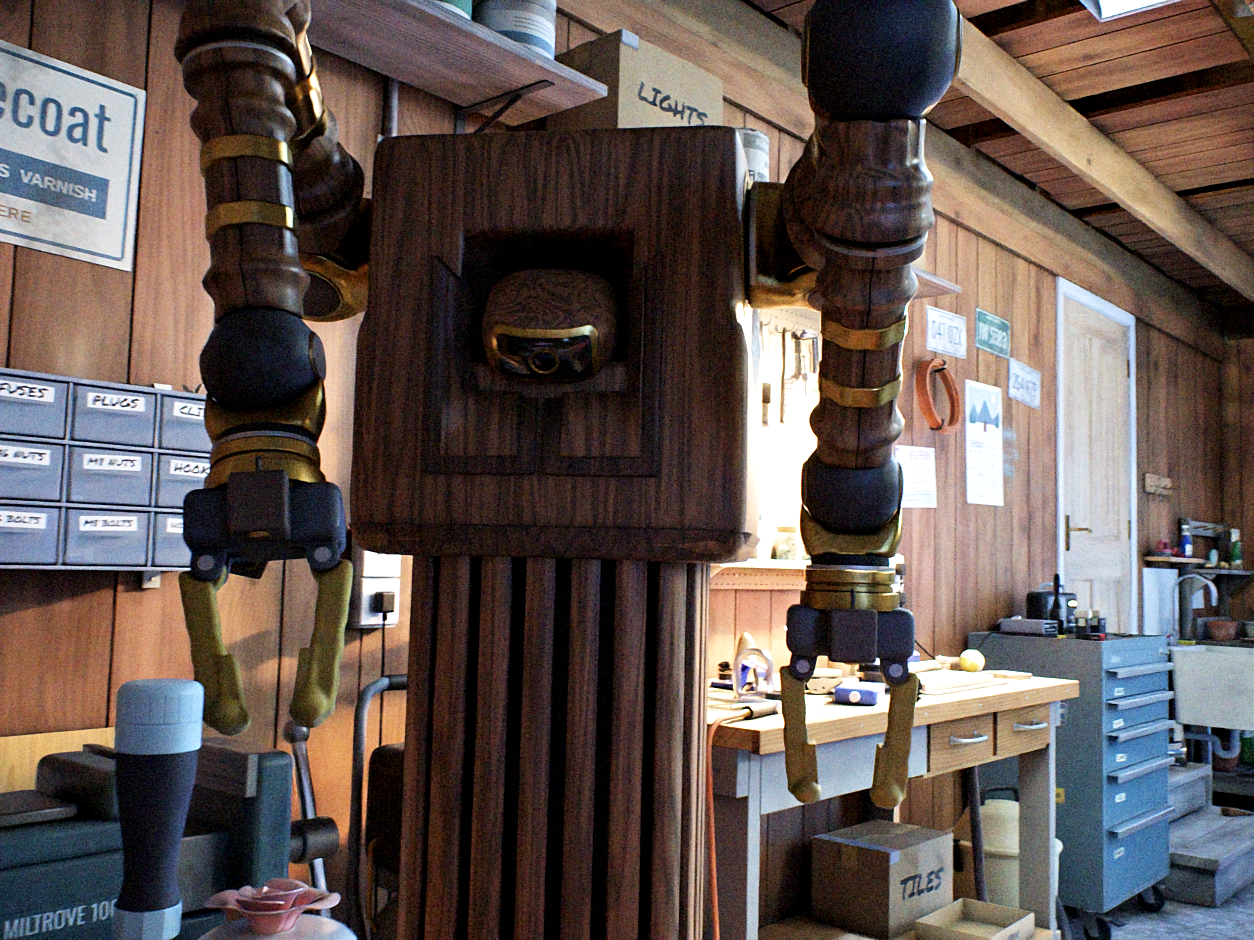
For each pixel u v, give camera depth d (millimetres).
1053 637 4054
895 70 658
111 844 659
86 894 648
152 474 1744
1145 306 5701
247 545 672
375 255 977
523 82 2271
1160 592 5778
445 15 2015
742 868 2145
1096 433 5199
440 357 954
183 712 577
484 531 941
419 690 966
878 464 808
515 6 2228
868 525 826
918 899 3168
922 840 3222
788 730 828
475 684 972
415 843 956
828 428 796
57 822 647
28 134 1777
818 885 3198
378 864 1977
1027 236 4626
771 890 3194
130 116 1898
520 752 938
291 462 678
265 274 711
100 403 1684
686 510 917
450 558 963
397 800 1944
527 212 958
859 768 2448
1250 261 5626
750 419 941
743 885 2141
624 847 921
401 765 1947
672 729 937
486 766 942
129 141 1895
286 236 731
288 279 722
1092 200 4866
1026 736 3094
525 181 961
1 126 1748
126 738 570
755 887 2154
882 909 3066
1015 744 3040
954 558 4098
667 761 933
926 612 3927
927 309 3996
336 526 677
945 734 2743
